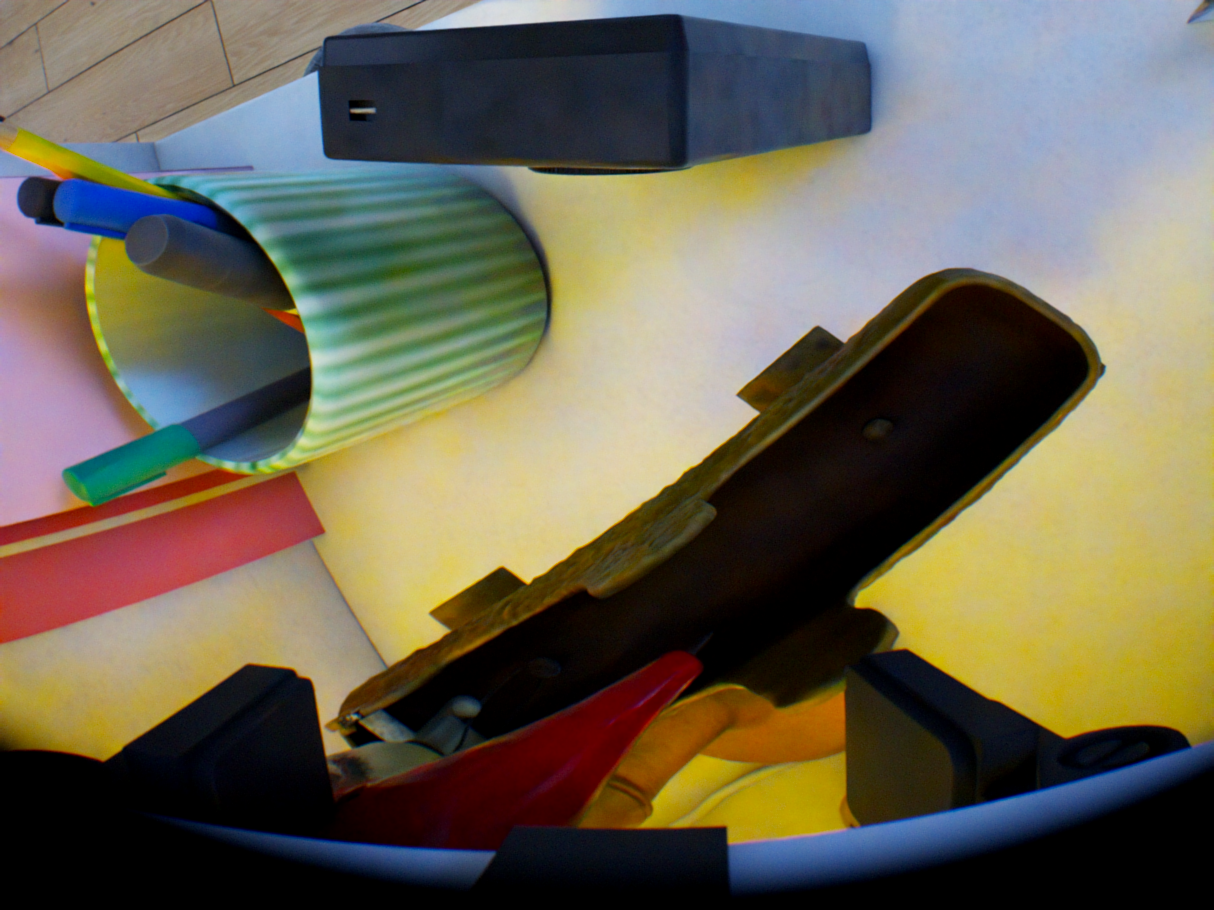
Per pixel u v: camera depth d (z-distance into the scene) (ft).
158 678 0.761
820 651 0.309
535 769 0.208
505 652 0.468
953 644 0.715
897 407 0.528
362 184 0.887
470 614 0.492
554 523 0.938
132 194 0.681
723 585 0.481
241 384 0.898
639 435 0.908
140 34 5.423
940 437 0.506
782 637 0.365
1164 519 0.657
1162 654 0.611
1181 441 0.669
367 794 0.194
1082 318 0.735
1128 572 0.657
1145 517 0.666
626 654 0.460
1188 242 0.704
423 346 0.779
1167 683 0.595
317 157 1.140
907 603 0.748
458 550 0.991
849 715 0.247
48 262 0.865
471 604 0.496
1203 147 0.710
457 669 0.459
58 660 0.682
